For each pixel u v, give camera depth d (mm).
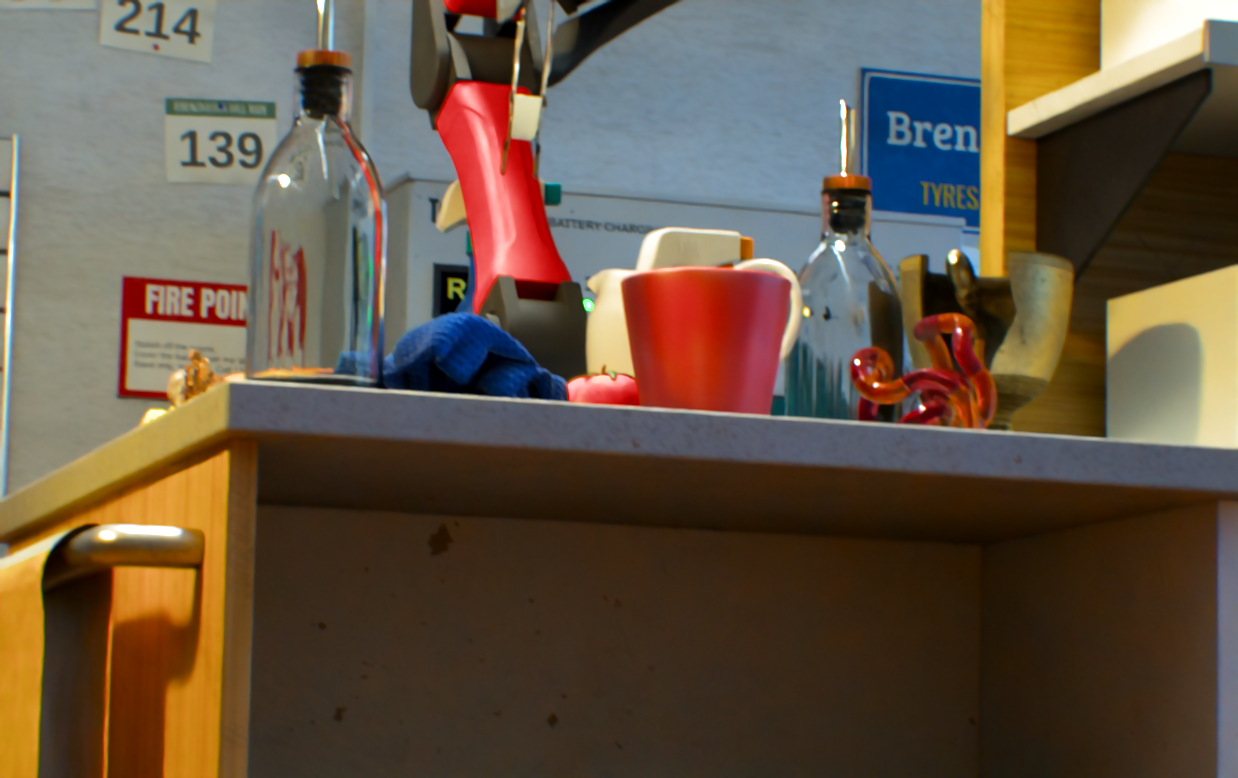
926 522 2536
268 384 2116
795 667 2622
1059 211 2677
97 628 2281
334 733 2503
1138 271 2739
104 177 6370
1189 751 2365
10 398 6271
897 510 2461
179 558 2174
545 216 2771
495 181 2773
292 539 2509
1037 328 2492
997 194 2716
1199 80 2485
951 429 2258
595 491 2384
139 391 6339
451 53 2834
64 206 6341
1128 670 2452
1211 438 2522
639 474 2281
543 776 2549
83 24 6390
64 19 6379
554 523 2574
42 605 2225
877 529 2591
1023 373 2495
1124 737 2451
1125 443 2297
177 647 2232
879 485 2314
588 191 6115
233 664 2122
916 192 6885
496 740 2541
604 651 2575
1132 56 2664
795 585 2629
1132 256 2739
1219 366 2519
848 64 6873
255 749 2483
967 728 2661
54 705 2398
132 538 2165
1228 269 2517
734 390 2274
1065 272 2512
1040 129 2690
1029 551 2607
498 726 2543
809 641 2628
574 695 2564
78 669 2328
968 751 2660
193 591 2200
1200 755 2350
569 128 6671
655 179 6716
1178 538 2397
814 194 6819
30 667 2258
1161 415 2586
